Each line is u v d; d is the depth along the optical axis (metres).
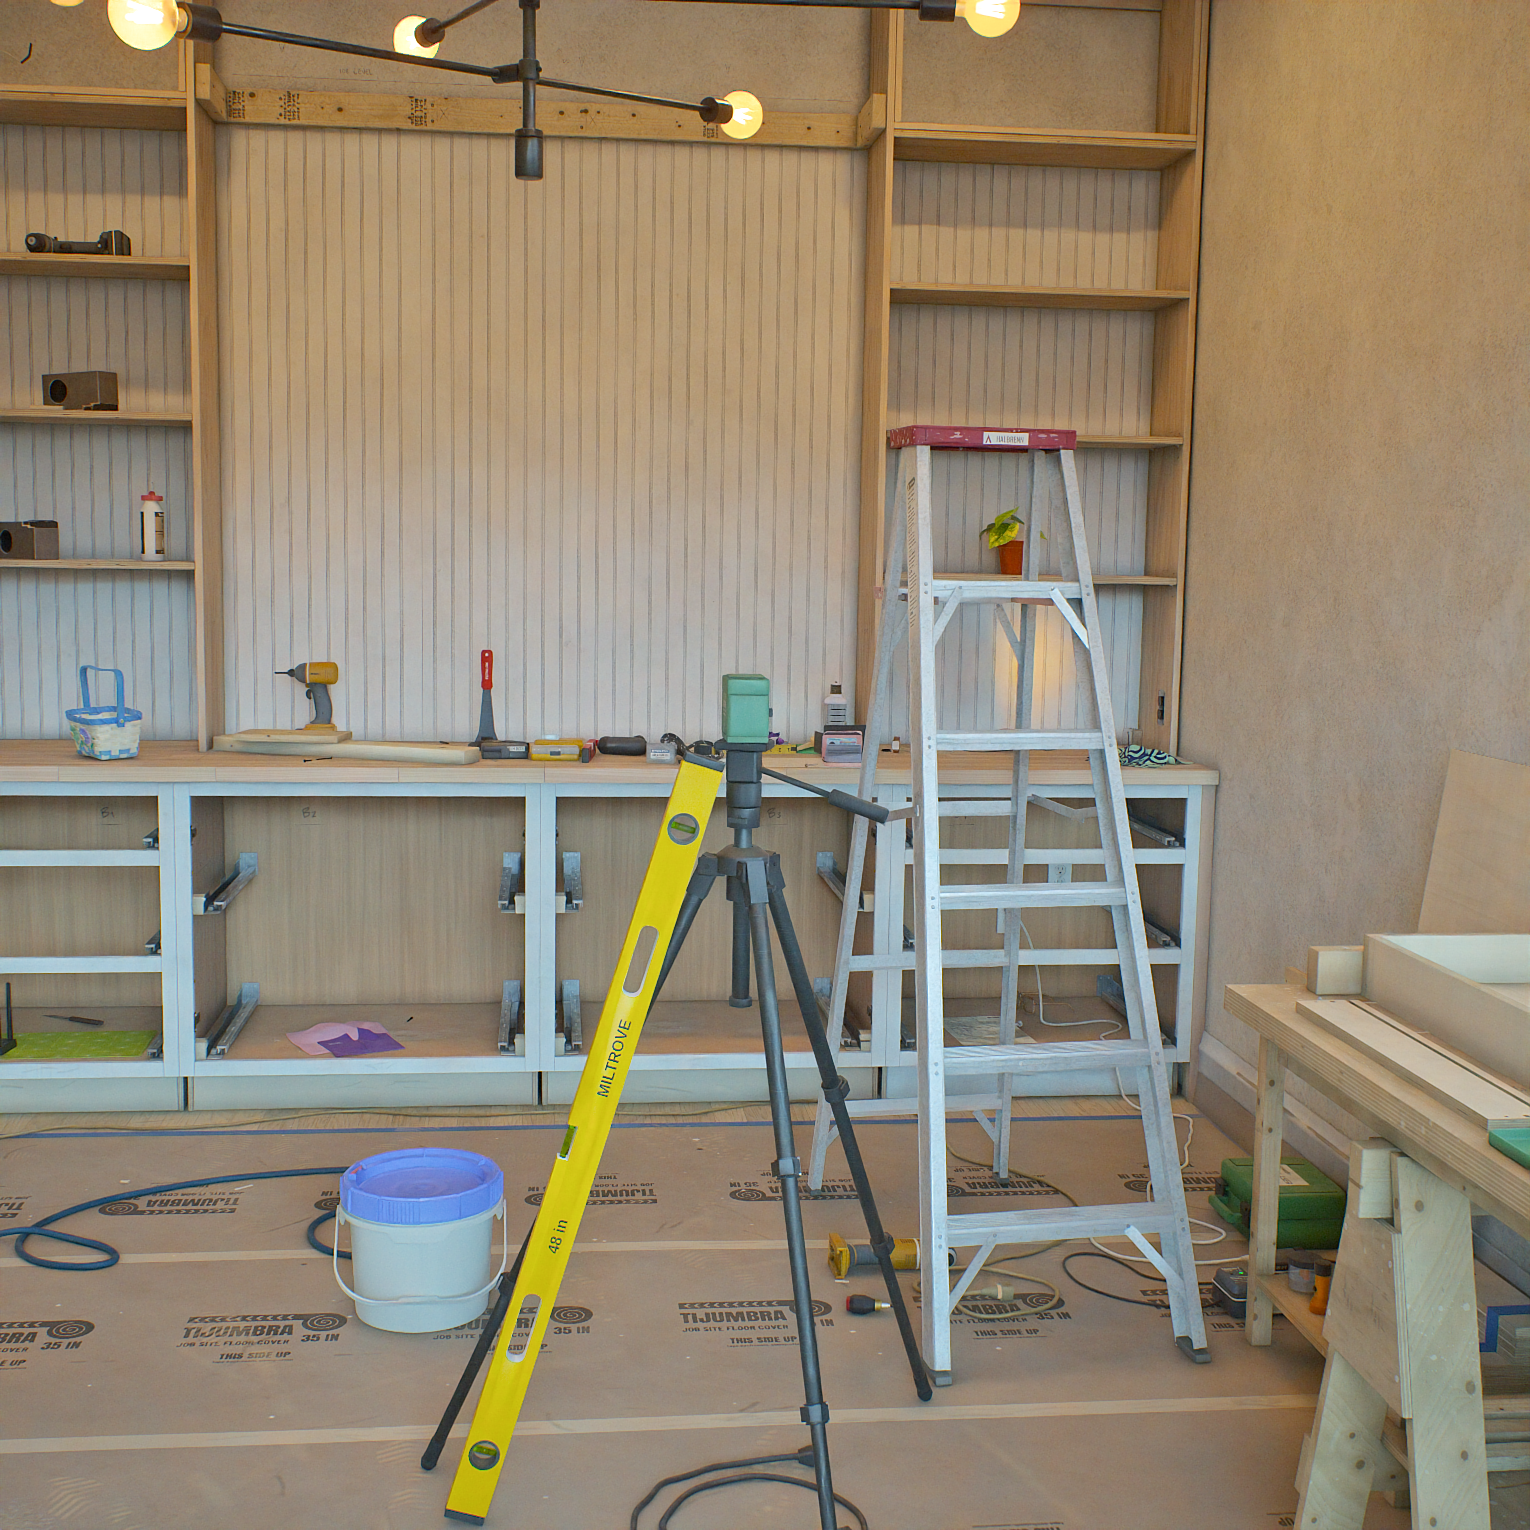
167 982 4.724
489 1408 2.805
